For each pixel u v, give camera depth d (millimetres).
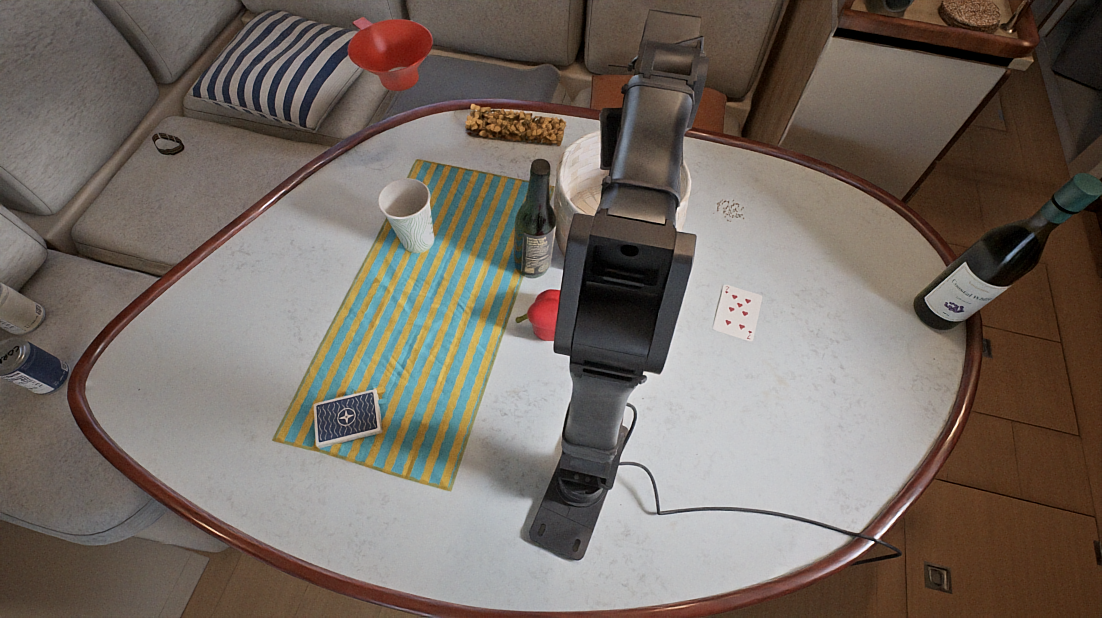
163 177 1374
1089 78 2186
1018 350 1640
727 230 961
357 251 934
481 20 1483
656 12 570
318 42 1450
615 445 593
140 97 1425
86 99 1292
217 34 1641
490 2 1441
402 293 893
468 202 986
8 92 1146
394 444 774
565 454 616
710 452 773
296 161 1400
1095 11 2134
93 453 1032
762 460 767
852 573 1342
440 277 909
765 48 1379
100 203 1336
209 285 899
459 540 715
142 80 1419
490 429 786
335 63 1442
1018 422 1530
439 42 1588
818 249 943
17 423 1060
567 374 828
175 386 814
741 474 758
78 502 993
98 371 824
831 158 1139
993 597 1316
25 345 1021
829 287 906
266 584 1321
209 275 909
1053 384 1587
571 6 1405
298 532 717
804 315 880
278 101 1378
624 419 795
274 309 878
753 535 720
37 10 1177
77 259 1267
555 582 691
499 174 1019
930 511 1414
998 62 887
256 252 932
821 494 745
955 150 2039
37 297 1193
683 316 877
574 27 1460
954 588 1326
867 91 994
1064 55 2196
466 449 772
